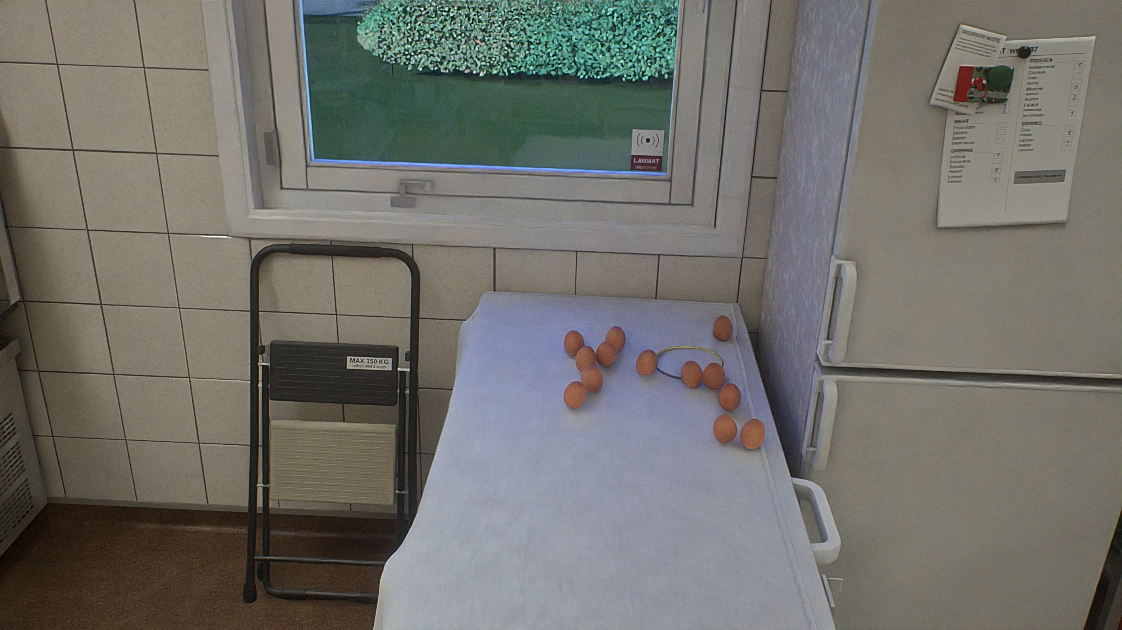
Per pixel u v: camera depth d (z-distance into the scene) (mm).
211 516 2777
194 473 2719
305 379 2447
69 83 2281
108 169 2364
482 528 1544
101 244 2446
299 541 2757
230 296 2491
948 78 1538
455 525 1549
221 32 2203
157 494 2753
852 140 1617
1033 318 1703
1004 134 1572
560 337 2172
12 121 2324
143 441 2683
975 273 1673
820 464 1784
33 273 2486
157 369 2587
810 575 1466
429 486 1642
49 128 2328
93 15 2215
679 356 2105
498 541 1516
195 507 2763
